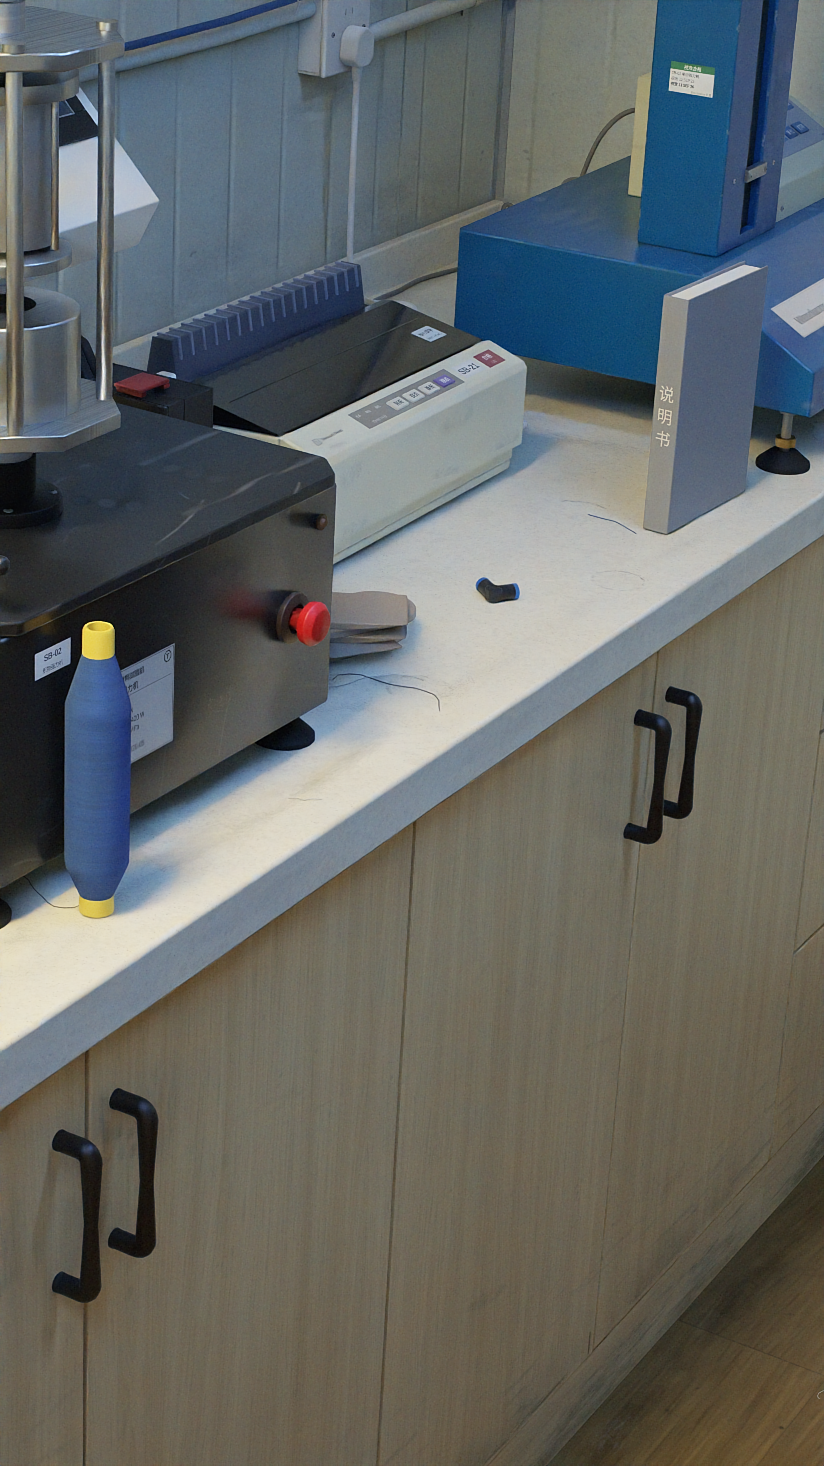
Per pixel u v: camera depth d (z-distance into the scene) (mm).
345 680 2284
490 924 2395
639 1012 2738
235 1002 2054
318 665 2145
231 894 1958
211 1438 2194
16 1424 1940
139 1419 2088
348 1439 2411
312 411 2568
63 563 1901
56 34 1845
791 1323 3069
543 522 2628
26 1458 1963
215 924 1948
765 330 2739
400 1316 2439
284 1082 2149
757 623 2746
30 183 1866
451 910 2323
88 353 2411
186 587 1968
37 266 1880
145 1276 2042
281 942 2090
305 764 2142
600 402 2951
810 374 2729
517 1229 2613
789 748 2911
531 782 2394
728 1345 3028
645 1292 2951
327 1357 2335
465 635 2380
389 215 3276
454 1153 2450
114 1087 1939
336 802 2087
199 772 2043
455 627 2394
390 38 3181
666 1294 3014
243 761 2141
